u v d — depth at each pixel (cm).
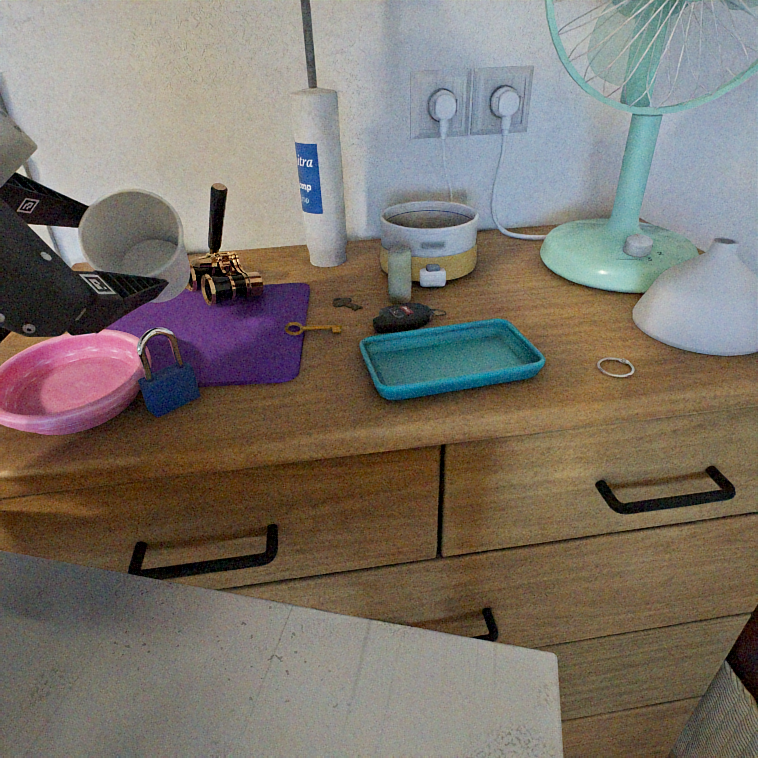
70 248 74.2
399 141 72.9
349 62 67.0
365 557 49.9
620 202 61.8
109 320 34.9
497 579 54.7
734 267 47.6
